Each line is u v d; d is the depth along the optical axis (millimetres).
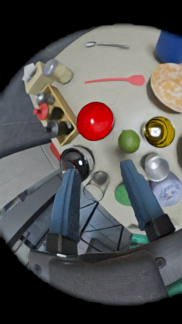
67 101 277
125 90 250
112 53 195
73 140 326
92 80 242
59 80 207
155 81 197
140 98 254
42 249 1959
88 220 752
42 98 206
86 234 1839
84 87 255
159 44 113
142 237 351
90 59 208
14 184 417
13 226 393
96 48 185
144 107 263
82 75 237
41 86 220
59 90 261
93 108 253
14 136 415
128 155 321
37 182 641
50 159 873
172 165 313
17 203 564
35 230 914
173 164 312
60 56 192
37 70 152
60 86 255
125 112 276
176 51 107
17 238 357
